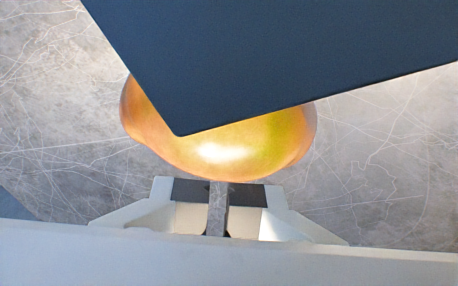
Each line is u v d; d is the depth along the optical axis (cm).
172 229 14.4
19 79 29.9
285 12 7.4
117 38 8.2
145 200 14.0
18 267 9.3
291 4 7.3
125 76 28.2
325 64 7.7
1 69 29.7
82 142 31.9
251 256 10.3
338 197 30.4
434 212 29.6
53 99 30.3
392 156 27.8
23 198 36.6
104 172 33.2
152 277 9.4
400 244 31.7
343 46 7.5
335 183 29.8
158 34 8.0
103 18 8.0
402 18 7.0
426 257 10.8
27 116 31.6
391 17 7.1
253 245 10.7
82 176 33.8
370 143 27.6
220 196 32.3
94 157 32.5
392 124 26.6
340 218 31.4
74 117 30.8
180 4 7.6
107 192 34.3
